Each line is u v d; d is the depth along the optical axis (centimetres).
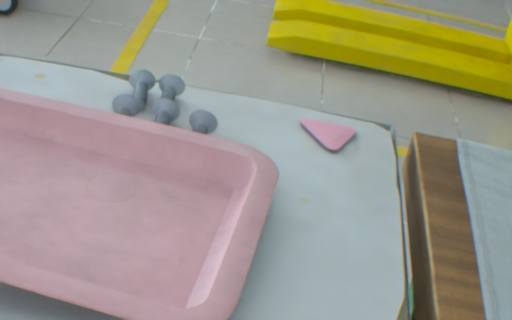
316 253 41.1
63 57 227.9
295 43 237.6
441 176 48.8
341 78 233.2
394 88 231.6
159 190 44.0
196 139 45.8
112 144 46.9
